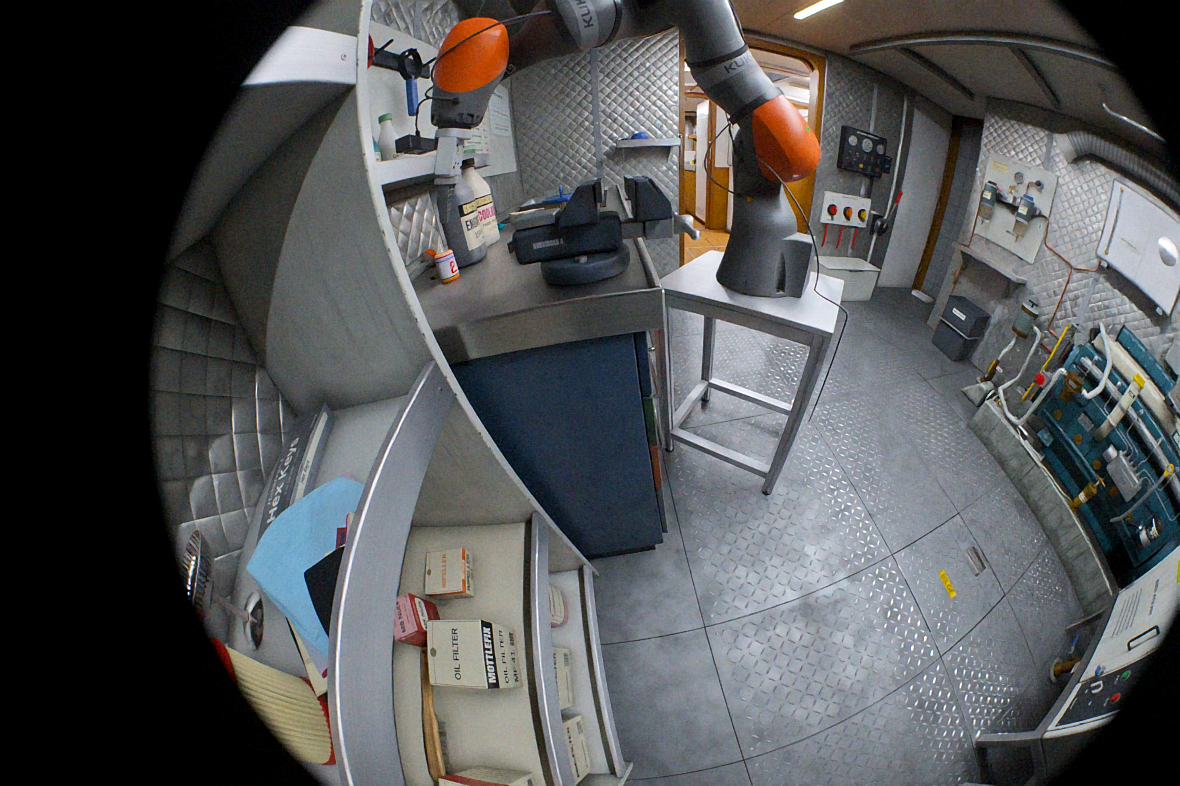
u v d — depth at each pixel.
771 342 1.872
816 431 1.330
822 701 0.540
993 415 1.137
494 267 0.495
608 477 0.582
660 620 0.766
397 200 0.465
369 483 0.152
